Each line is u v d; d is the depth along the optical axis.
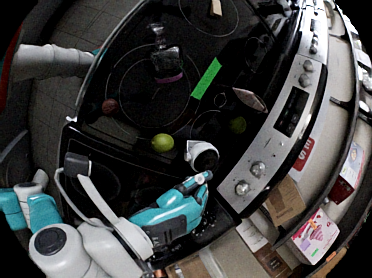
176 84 0.366
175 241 0.485
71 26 0.532
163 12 0.247
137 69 0.306
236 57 0.389
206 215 0.432
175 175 0.517
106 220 0.505
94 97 0.290
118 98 0.321
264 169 0.390
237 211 0.408
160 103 0.374
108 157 0.380
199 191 0.127
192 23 0.290
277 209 0.538
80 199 0.396
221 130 0.504
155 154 0.440
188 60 0.344
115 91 0.309
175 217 0.093
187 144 0.446
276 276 0.262
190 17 0.278
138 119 0.369
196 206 0.107
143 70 0.314
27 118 0.627
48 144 0.900
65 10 0.356
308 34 0.303
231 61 0.390
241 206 0.405
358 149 0.202
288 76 0.394
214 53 0.359
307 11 0.252
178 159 0.488
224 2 0.270
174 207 0.100
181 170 0.526
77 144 0.317
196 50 0.337
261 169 0.379
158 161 0.458
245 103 0.449
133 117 0.361
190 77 0.370
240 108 0.493
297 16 0.359
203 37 0.323
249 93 0.364
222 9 0.285
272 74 0.480
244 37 0.360
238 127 0.436
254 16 0.323
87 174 0.064
